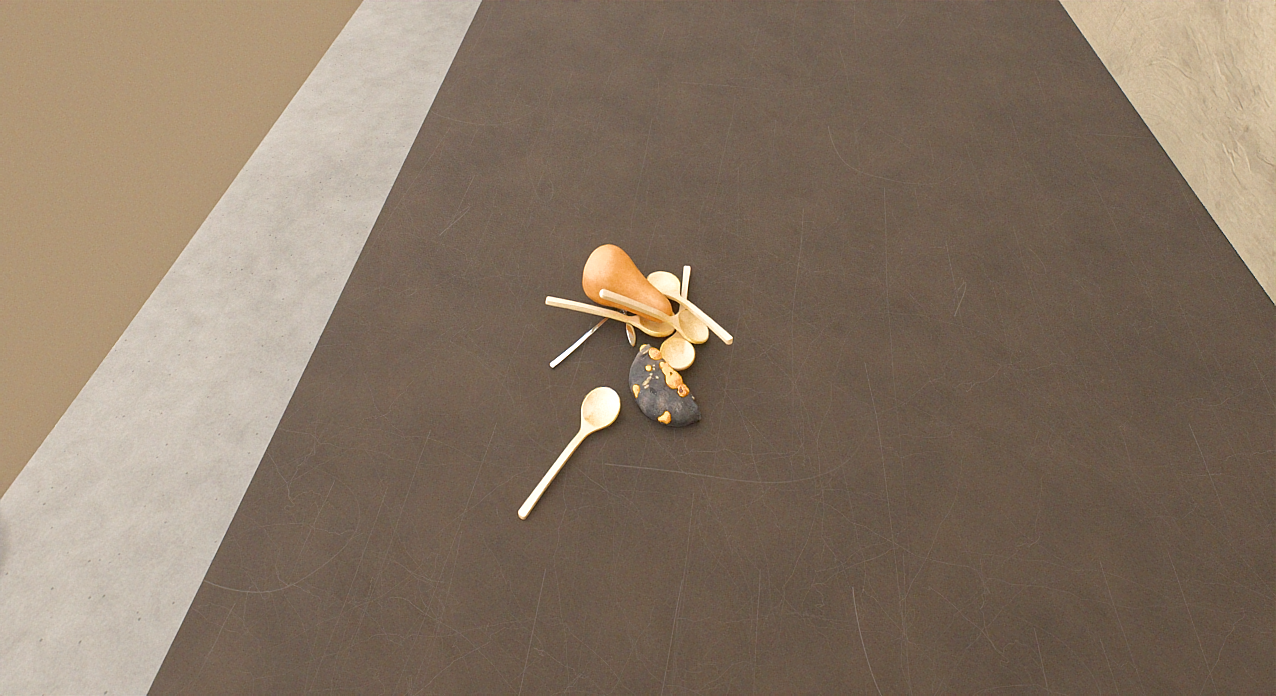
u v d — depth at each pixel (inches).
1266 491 30.93
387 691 25.30
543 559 28.53
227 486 33.32
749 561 28.56
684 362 34.84
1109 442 32.42
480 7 59.91
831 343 36.12
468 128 48.25
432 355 35.34
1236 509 30.35
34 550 31.26
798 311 37.55
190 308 40.65
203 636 26.48
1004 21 59.42
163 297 41.19
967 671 25.94
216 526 32.02
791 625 26.93
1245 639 26.87
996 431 32.73
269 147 50.90
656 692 25.35
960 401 33.82
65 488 33.20
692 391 34.07
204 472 33.79
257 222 45.58
